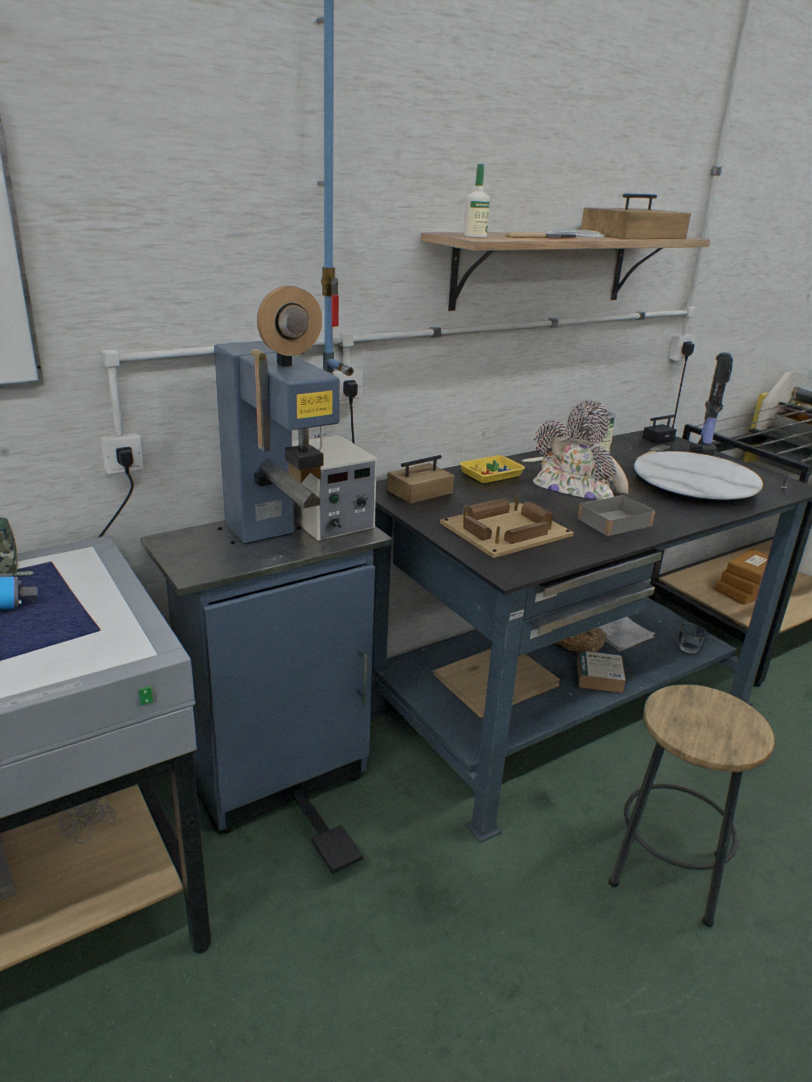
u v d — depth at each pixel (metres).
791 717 2.692
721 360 2.492
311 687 2.034
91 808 1.888
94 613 1.569
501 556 1.887
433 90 1.929
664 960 1.833
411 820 2.186
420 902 1.945
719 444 3.048
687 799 2.312
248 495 1.875
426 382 2.268
